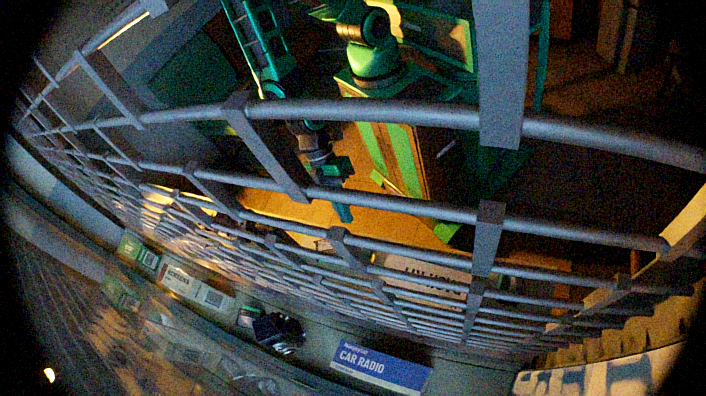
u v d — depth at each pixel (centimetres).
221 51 177.8
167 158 178.0
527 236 133.1
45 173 84.3
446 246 143.0
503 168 138.8
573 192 136.1
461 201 136.4
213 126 167.6
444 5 103.6
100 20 108.9
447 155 102.4
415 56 227.8
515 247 132.3
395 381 56.0
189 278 76.5
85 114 118.5
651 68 159.0
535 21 82.5
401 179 124.2
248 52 59.0
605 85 164.1
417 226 152.9
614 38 152.4
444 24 74.7
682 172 114.4
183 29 164.8
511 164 138.7
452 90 85.6
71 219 99.2
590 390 20.3
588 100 162.0
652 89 149.5
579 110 160.2
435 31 79.8
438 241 145.5
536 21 82.9
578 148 147.6
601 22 157.7
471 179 132.6
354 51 89.5
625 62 153.0
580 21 186.0
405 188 128.0
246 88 173.5
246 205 191.9
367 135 120.3
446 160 104.0
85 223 106.7
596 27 199.6
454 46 78.0
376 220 161.0
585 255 117.9
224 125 162.2
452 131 95.7
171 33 157.4
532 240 131.3
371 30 78.3
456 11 99.5
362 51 87.4
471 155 139.1
